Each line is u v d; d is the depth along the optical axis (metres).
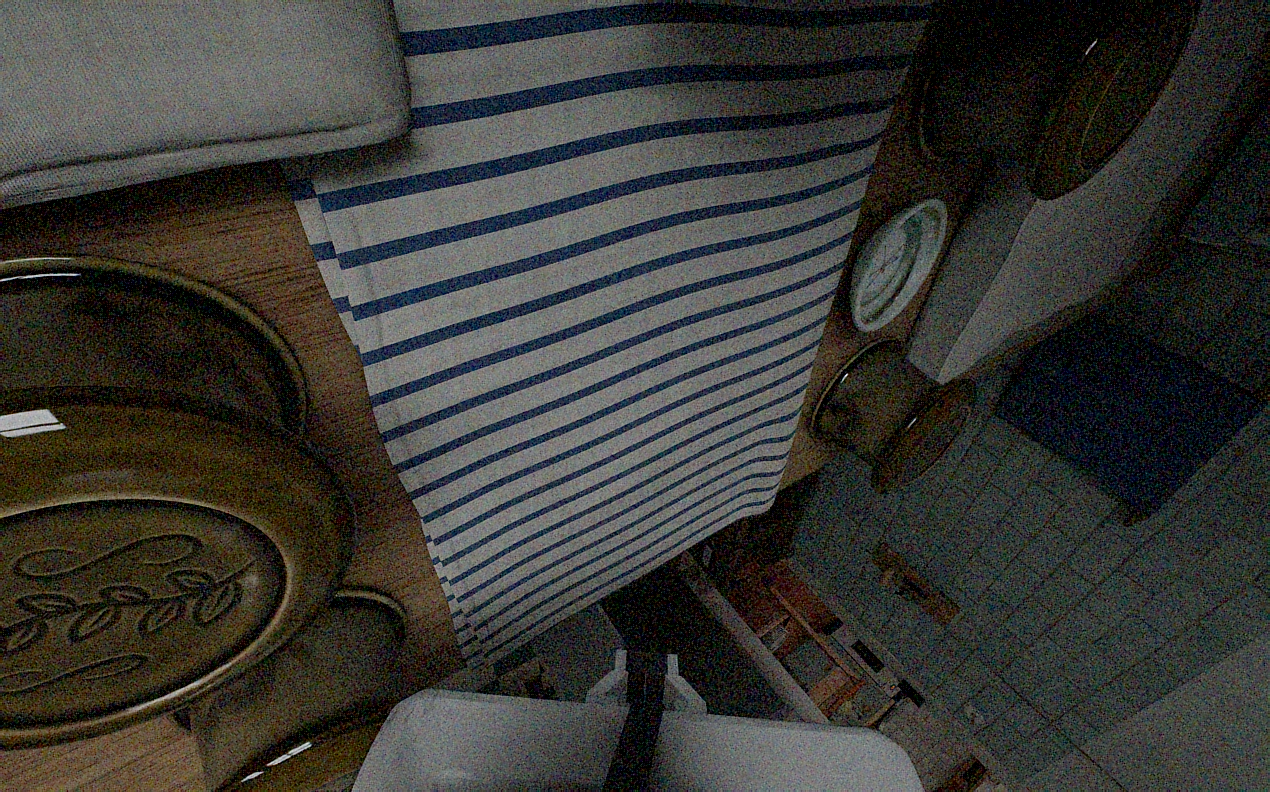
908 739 5.617
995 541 1.480
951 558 1.617
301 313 0.199
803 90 0.267
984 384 1.366
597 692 0.239
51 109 0.118
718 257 0.301
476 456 0.285
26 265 0.146
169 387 0.144
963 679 1.724
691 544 0.496
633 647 1.818
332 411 0.228
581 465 0.340
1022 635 1.502
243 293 0.185
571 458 0.330
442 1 0.166
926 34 0.296
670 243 0.276
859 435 0.460
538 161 0.213
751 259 0.318
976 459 1.449
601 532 0.399
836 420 0.473
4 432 0.102
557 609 0.426
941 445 0.468
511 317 0.248
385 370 0.227
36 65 0.114
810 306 0.381
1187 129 0.596
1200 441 0.985
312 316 0.202
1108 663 1.334
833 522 1.990
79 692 0.138
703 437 0.402
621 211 0.249
